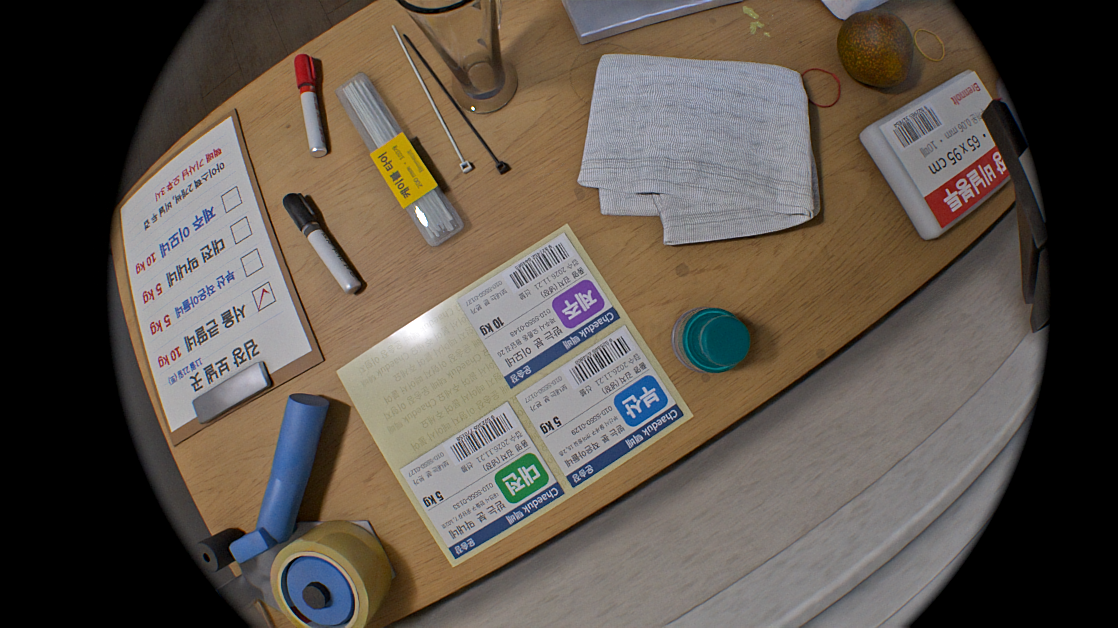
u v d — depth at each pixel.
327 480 0.373
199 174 0.408
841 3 0.402
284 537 0.336
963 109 0.379
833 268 0.392
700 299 0.390
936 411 0.237
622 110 0.399
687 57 0.419
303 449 0.340
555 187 0.404
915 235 0.395
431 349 0.386
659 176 0.380
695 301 0.390
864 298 0.388
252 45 1.246
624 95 0.399
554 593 0.310
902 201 0.390
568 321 0.387
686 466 0.400
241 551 0.315
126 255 0.399
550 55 0.420
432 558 0.365
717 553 0.249
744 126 0.383
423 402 0.381
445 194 0.404
